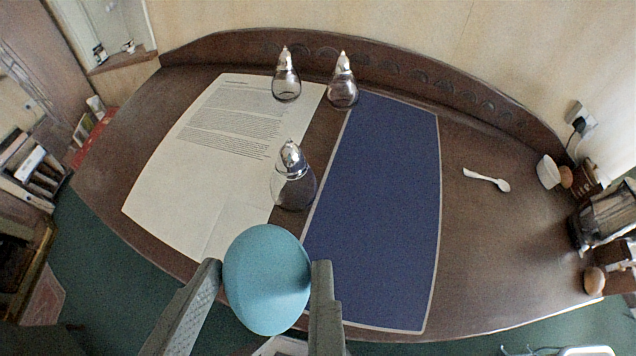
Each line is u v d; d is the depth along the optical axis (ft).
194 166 0.957
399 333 0.631
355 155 1.051
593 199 0.655
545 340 2.132
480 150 1.205
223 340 2.606
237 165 0.981
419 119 1.260
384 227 0.861
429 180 1.008
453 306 0.683
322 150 1.069
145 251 0.688
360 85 1.421
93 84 1.990
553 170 1.106
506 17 0.734
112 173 0.872
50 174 2.899
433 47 1.207
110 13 1.136
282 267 0.353
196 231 0.785
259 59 1.460
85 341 1.401
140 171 0.908
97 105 1.627
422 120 1.259
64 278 1.946
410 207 0.919
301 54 1.378
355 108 1.247
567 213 0.983
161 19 1.198
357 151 1.065
